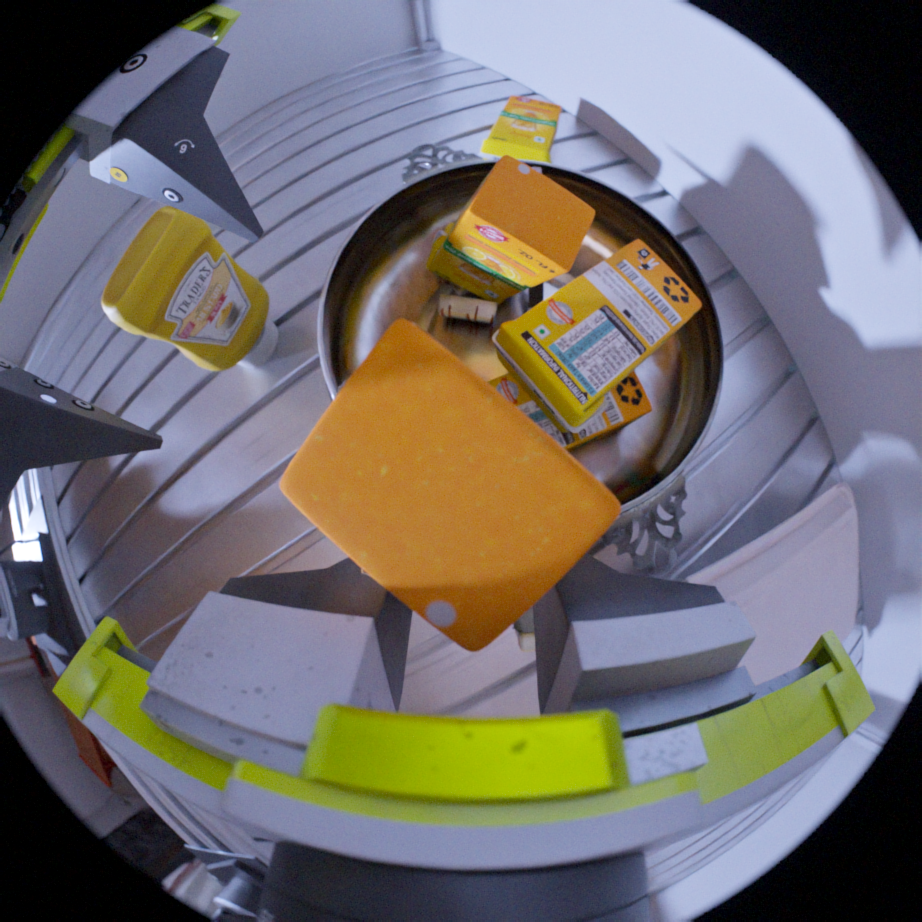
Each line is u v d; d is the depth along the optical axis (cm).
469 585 6.6
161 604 24.8
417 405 6.3
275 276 26.8
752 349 24.3
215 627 5.7
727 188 19.3
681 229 25.6
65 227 22.0
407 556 6.7
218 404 26.0
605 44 14.8
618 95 20.3
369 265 24.0
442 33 26.5
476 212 13.3
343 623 6.1
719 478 23.7
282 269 26.8
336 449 6.6
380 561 6.8
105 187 23.2
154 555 25.2
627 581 7.6
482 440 6.2
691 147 19.1
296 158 28.4
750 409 25.1
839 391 19.6
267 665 5.1
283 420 25.6
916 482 11.3
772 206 16.2
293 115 29.7
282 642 5.6
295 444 25.3
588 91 22.6
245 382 26.0
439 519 6.5
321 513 6.8
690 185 22.9
